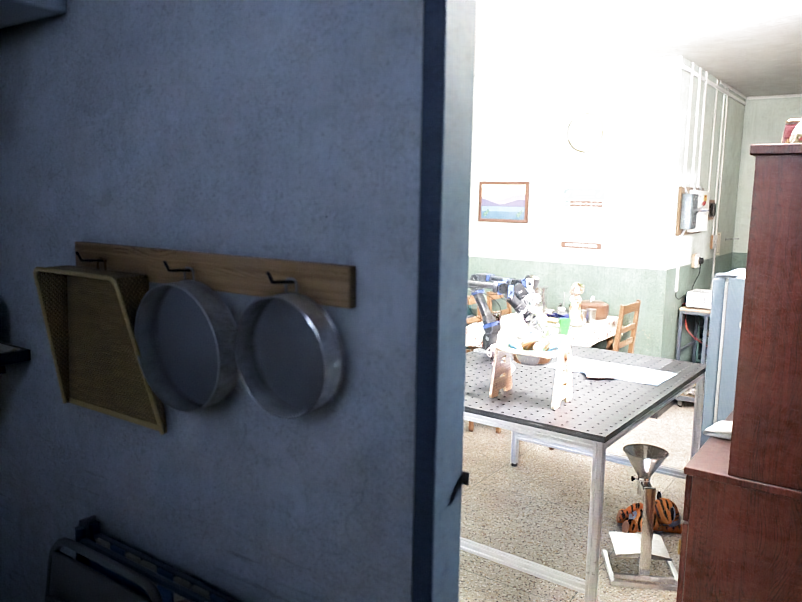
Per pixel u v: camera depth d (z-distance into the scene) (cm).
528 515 381.1
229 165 132.8
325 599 130.9
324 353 115.8
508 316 544.9
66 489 179.6
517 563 289.5
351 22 113.2
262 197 128.8
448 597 121.5
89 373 164.4
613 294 562.3
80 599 159.6
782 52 496.0
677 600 231.7
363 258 117.1
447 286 111.2
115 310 154.9
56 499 183.0
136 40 144.3
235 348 127.8
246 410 137.6
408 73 108.2
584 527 368.3
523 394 314.1
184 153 139.7
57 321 164.5
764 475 212.2
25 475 191.0
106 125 153.2
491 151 609.3
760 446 212.0
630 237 549.7
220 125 133.0
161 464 155.4
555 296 590.4
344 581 127.7
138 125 146.9
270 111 125.3
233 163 132.1
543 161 583.4
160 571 150.8
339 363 119.1
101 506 171.1
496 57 530.9
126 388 156.5
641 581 317.2
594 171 560.1
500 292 348.8
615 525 371.2
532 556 337.7
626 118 541.5
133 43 144.9
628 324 558.1
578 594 306.0
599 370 344.0
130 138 148.9
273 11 122.3
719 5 379.2
